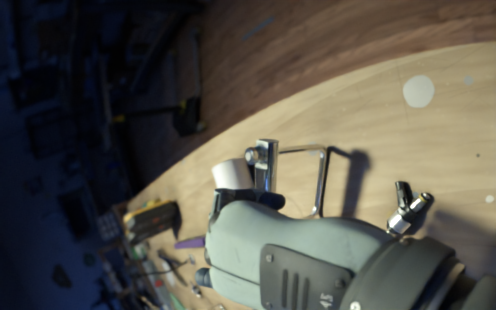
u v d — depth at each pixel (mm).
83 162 1978
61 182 2023
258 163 194
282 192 316
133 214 434
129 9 573
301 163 275
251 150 172
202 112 1466
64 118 1704
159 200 577
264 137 281
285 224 99
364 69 179
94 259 2803
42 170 1734
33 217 1815
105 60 1282
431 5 563
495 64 130
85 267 2698
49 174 1848
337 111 217
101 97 884
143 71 1328
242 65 1082
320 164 254
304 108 231
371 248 96
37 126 1401
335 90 204
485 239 213
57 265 2295
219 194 121
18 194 1519
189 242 480
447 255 86
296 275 98
